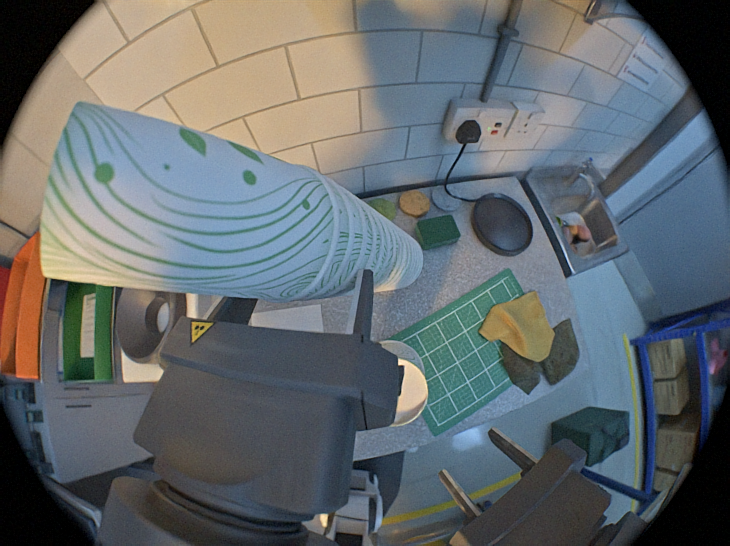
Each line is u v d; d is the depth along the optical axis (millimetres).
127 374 424
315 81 301
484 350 478
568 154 560
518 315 493
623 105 332
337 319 517
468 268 540
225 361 81
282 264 95
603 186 755
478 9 198
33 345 204
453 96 366
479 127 386
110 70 144
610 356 1208
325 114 367
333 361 81
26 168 149
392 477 974
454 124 400
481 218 563
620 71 235
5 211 158
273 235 84
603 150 536
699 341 556
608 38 174
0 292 199
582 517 60
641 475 782
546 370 438
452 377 465
